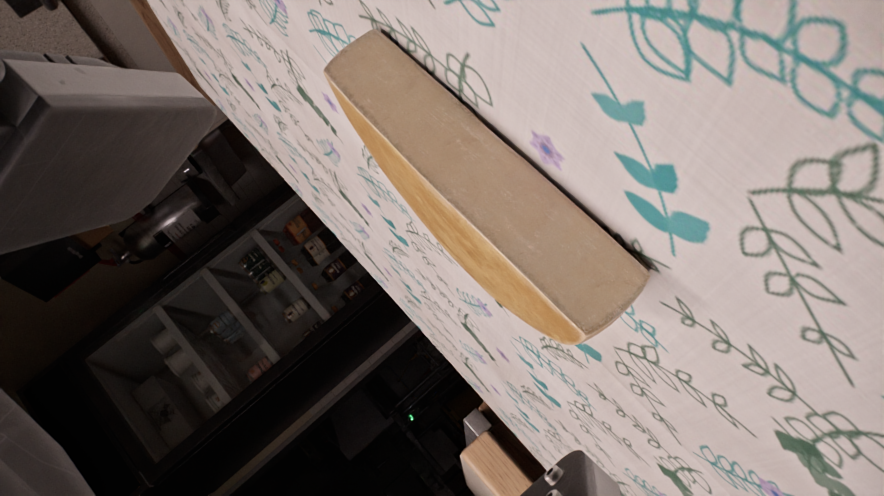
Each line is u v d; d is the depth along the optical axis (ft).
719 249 0.600
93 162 0.269
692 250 0.637
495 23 0.645
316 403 11.357
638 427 1.172
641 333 0.874
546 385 1.529
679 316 0.753
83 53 4.645
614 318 0.704
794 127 0.435
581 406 1.398
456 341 2.143
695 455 1.030
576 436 1.644
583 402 1.362
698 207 0.582
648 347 0.887
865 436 0.611
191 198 10.404
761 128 0.459
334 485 30.706
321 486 30.721
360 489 30.589
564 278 0.725
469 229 0.780
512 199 0.766
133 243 10.224
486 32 0.670
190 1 1.848
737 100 0.460
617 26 0.507
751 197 0.517
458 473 28.136
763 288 0.586
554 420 1.730
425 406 25.933
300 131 1.844
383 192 1.529
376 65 0.858
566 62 0.593
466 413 25.947
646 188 0.628
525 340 1.400
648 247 0.702
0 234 0.252
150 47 5.139
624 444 1.327
